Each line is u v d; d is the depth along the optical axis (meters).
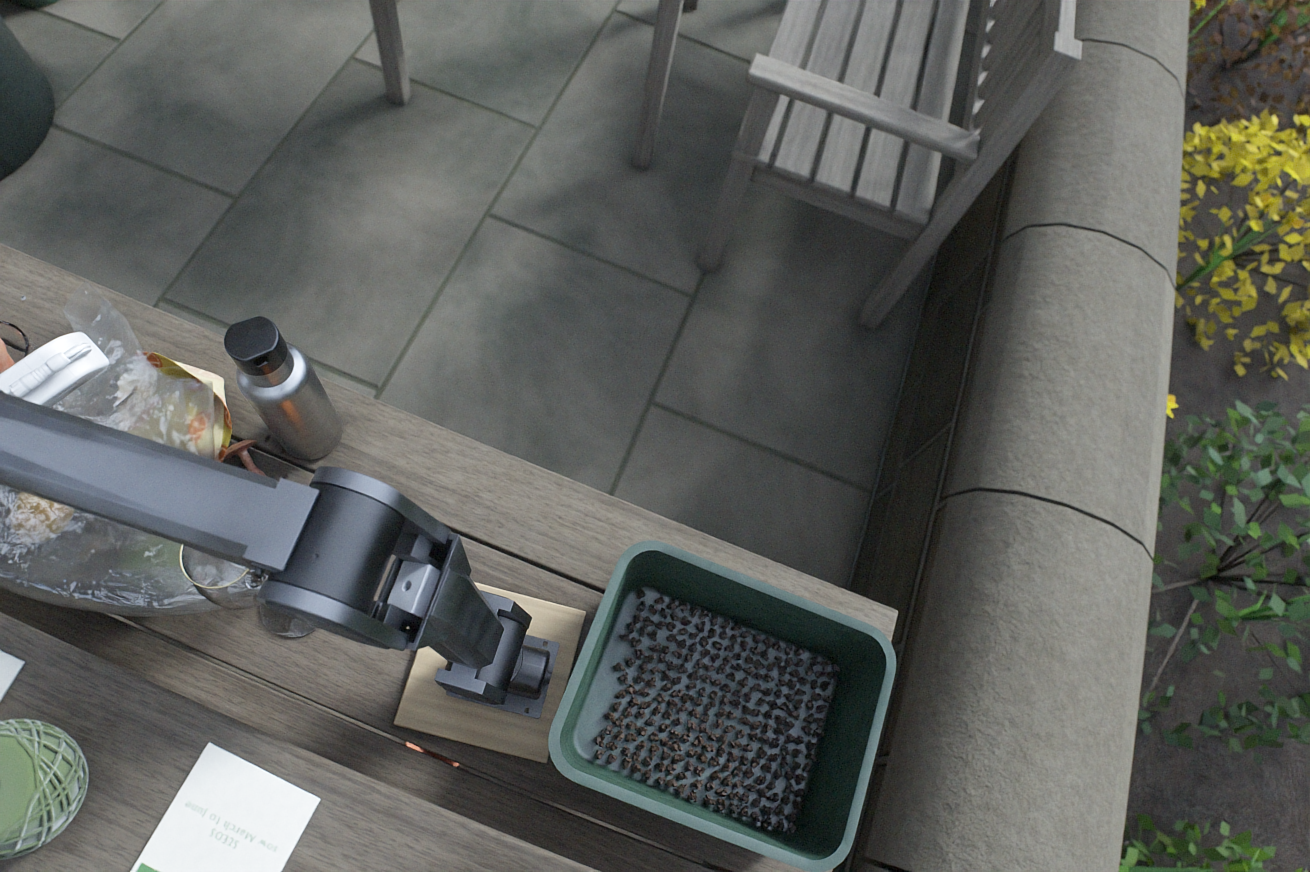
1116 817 1.069
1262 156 2.015
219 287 1.835
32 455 0.424
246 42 2.133
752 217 2.158
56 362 0.566
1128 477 1.261
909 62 1.862
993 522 1.225
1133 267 1.432
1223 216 2.057
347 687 0.800
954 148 1.484
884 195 1.679
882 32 1.889
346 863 0.469
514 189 2.073
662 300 2.008
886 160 1.721
